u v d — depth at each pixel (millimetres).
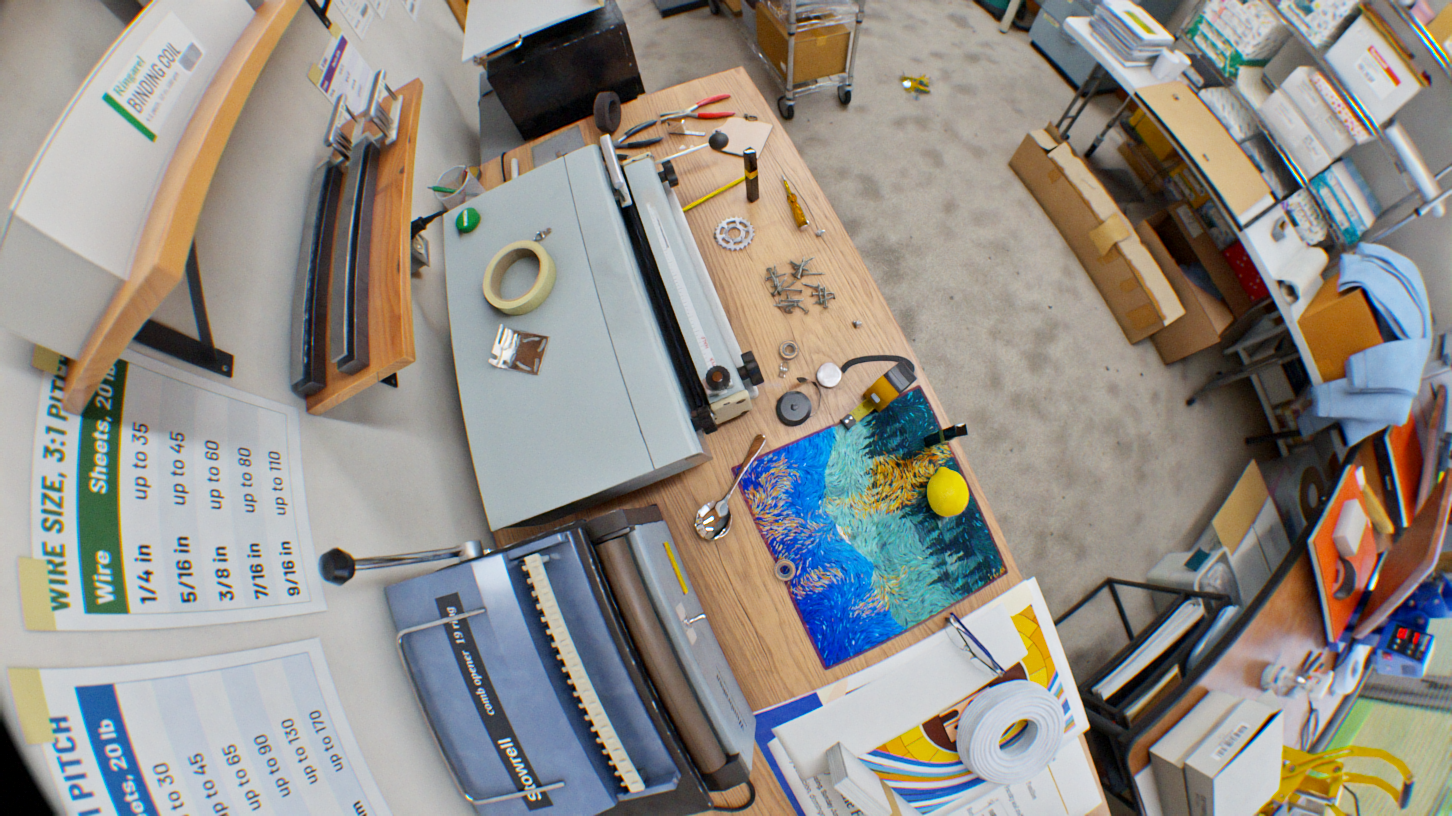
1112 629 1320
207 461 184
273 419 277
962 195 1925
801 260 761
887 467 652
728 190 807
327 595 264
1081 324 1732
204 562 149
